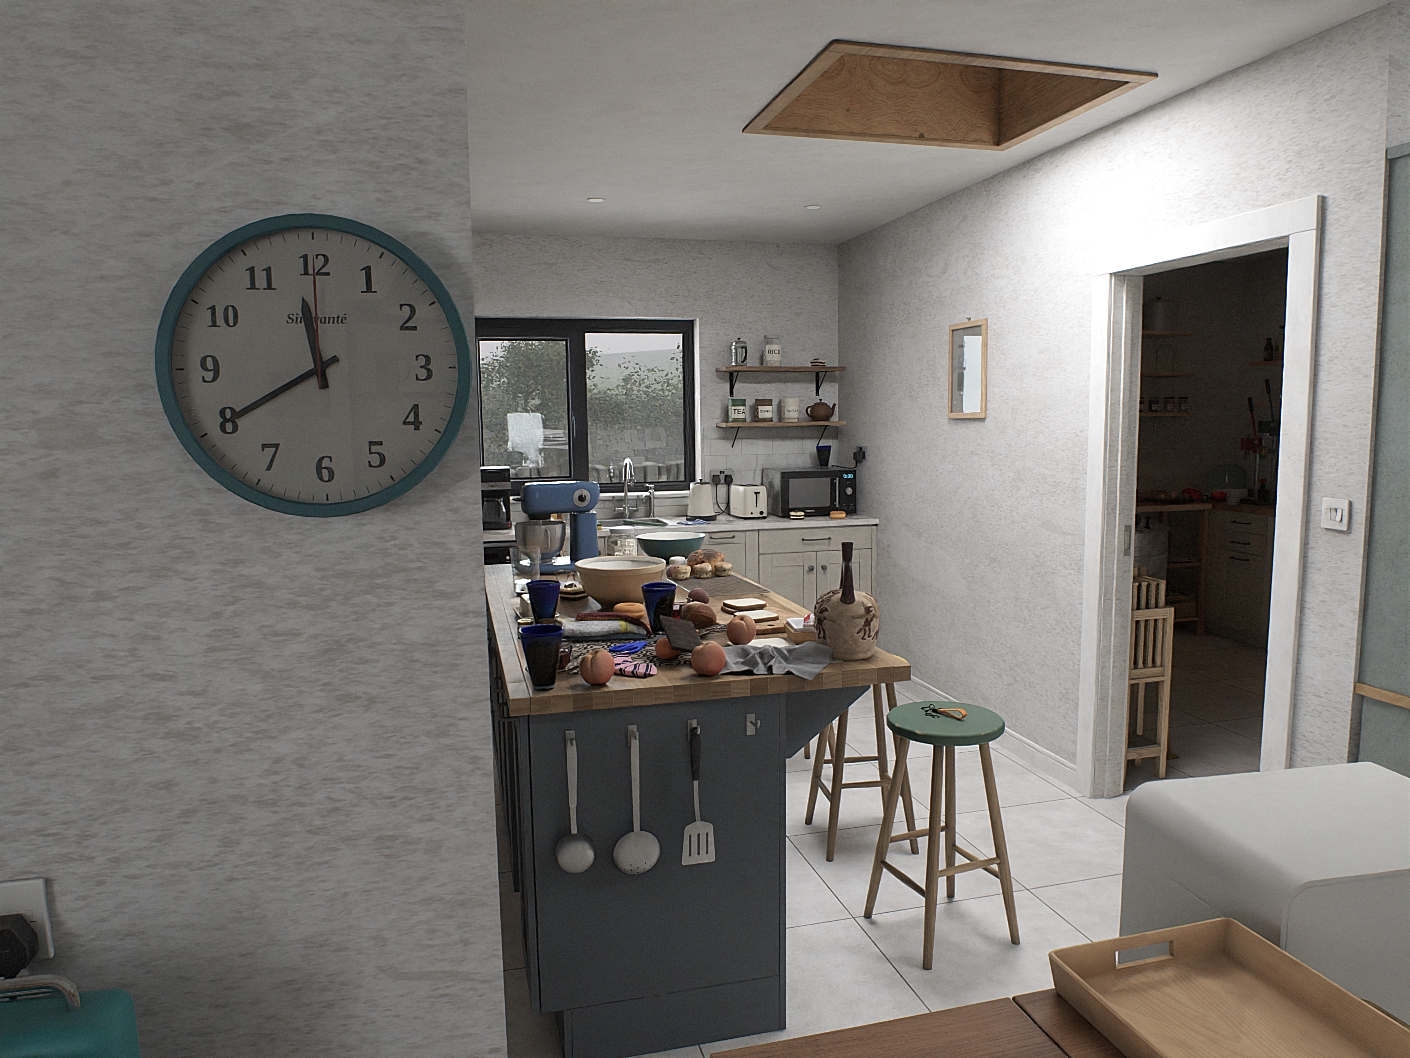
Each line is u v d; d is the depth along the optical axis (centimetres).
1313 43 264.1
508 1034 236.3
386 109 94.6
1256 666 566.5
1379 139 246.7
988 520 443.9
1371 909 130.0
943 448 481.7
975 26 259.8
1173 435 677.0
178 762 96.5
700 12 249.5
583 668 215.6
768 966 233.9
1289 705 281.9
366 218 95.3
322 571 98.1
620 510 572.6
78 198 88.6
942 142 368.4
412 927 104.6
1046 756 405.2
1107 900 297.2
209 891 98.7
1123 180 344.0
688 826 219.2
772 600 315.5
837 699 239.2
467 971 106.7
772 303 591.7
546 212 492.6
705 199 468.6
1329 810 150.3
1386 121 244.5
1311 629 275.4
